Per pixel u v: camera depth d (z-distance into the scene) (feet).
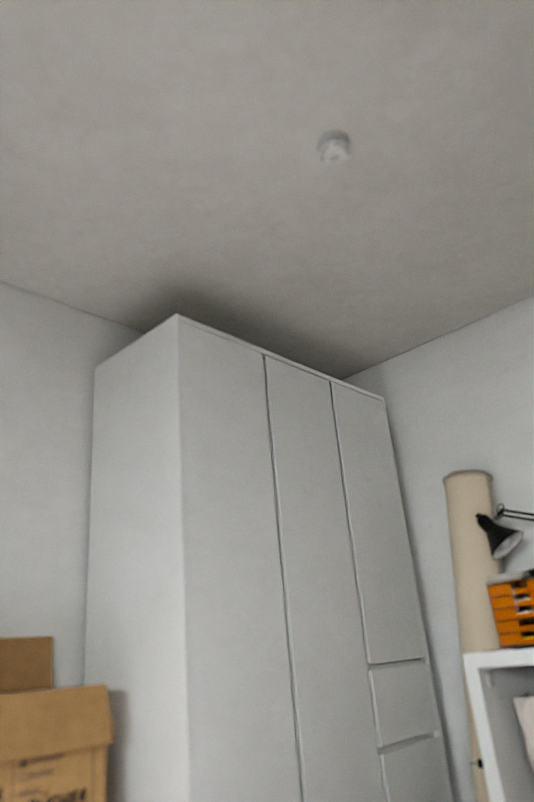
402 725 8.397
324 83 6.028
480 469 10.087
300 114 6.348
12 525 7.517
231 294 9.338
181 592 6.524
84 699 6.155
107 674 7.093
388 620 8.973
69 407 8.673
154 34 5.414
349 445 9.788
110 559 7.605
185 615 6.416
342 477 9.479
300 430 8.973
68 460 8.378
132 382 8.232
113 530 7.711
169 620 6.553
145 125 6.309
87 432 8.751
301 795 6.828
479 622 8.457
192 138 6.516
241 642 6.844
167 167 6.863
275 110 6.275
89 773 5.985
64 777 5.807
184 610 6.428
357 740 7.660
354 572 8.770
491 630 8.362
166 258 8.383
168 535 6.909
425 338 11.225
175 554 6.743
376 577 9.116
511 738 7.245
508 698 7.512
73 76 5.725
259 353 8.880
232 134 6.513
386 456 10.512
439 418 10.842
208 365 7.994
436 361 11.162
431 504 10.557
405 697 8.653
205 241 8.118
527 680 8.033
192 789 5.810
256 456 8.077
